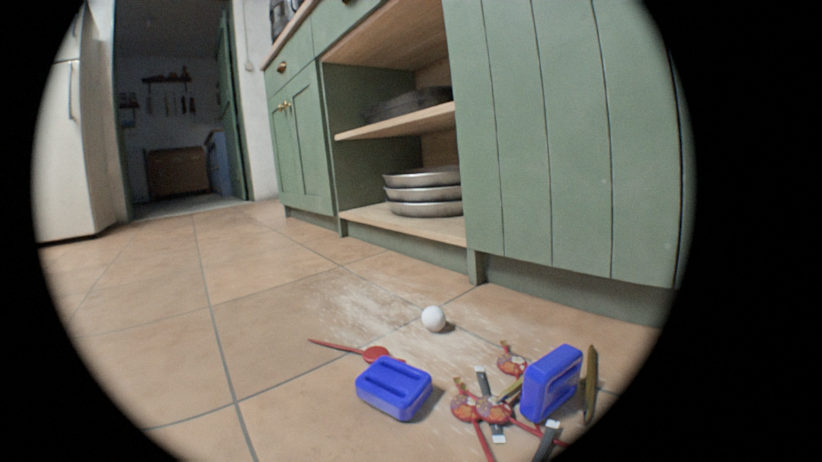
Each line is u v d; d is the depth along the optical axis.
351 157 1.084
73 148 1.420
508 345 0.383
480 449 0.235
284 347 0.441
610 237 0.350
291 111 1.270
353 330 0.473
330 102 1.034
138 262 0.987
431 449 0.245
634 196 0.320
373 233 0.932
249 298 0.633
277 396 0.336
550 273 0.472
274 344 0.451
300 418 0.299
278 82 1.368
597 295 0.408
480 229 0.529
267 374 0.379
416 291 0.588
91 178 1.556
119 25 3.294
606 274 0.357
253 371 0.386
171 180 4.287
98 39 1.848
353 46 0.901
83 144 1.465
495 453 0.227
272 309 0.573
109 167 2.023
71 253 1.189
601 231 0.359
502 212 0.489
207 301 0.630
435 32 0.851
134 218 2.375
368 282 0.658
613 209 0.344
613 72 0.320
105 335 0.480
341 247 0.951
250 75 2.606
